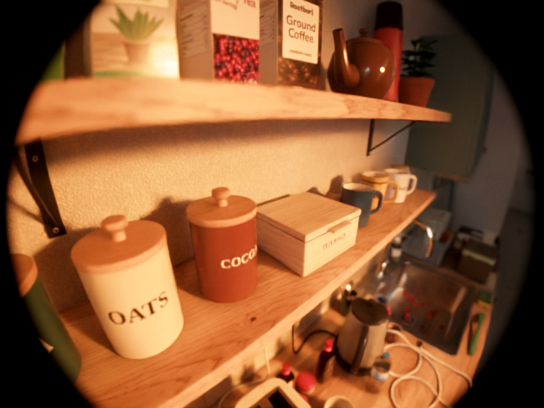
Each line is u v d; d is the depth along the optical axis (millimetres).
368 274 1192
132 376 235
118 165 327
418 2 862
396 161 1093
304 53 328
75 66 252
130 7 162
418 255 1311
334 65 399
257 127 481
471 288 1052
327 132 651
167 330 269
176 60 204
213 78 238
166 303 262
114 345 250
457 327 848
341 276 417
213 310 336
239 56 256
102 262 206
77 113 112
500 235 3345
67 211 295
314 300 369
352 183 612
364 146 824
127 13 162
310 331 880
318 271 422
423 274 1227
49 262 291
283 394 498
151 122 141
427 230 947
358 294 933
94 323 299
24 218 256
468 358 710
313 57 340
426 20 962
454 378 651
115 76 174
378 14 528
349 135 735
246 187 506
